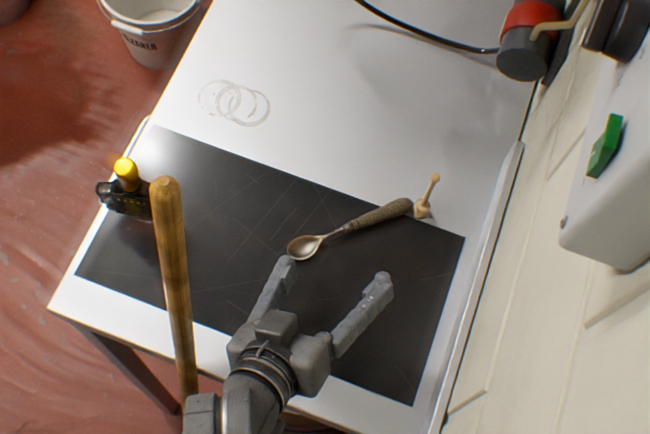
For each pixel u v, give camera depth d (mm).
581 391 412
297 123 1024
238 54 1064
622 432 337
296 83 1049
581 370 424
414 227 968
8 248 1871
